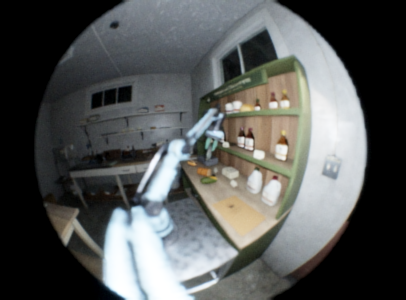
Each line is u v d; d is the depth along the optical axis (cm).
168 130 222.8
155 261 6.7
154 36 77.7
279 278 30.6
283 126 56.3
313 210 34.4
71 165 140.1
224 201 65.5
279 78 49.4
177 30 74.7
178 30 74.9
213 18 56.3
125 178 205.4
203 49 120.7
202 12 47.4
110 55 81.5
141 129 188.8
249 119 85.1
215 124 60.3
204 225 47.2
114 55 85.6
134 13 30.3
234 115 77.3
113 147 185.0
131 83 176.3
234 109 85.0
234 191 75.9
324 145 31.9
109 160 156.1
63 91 80.3
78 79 86.8
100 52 63.6
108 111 166.4
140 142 206.1
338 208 17.5
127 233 14.6
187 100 223.8
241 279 47.3
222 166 126.2
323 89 25.2
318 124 34.1
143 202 32.6
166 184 36.9
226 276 52.8
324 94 25.7
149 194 34.3
